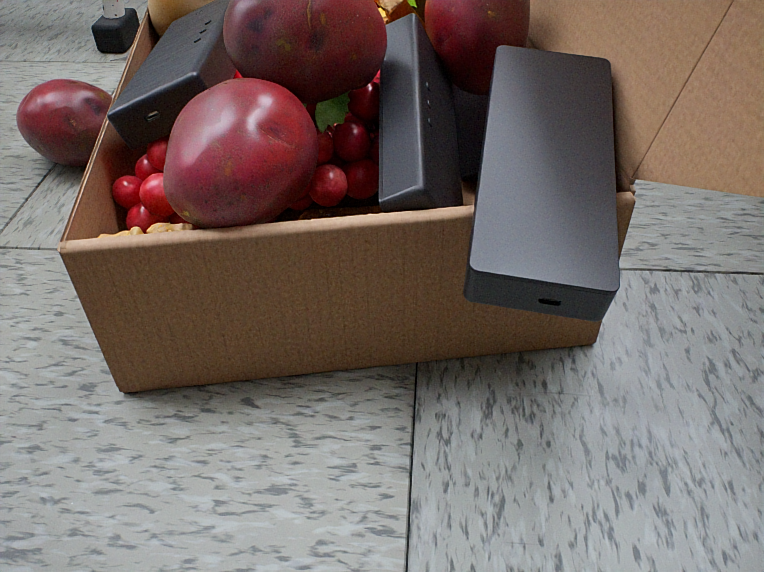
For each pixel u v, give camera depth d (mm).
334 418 363
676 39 314
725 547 305
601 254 278
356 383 380
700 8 300
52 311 428
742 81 266
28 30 777
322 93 359
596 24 384
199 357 364
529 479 333
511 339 385
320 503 325
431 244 332
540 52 360
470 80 431
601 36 378
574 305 277
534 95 338
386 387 378
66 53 726
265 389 378
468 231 330
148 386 375
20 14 815
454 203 362
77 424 363
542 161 310
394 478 335
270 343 364
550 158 311
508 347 389
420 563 303
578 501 324
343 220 321
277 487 332
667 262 453
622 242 347
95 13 813
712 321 411
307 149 325
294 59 337
